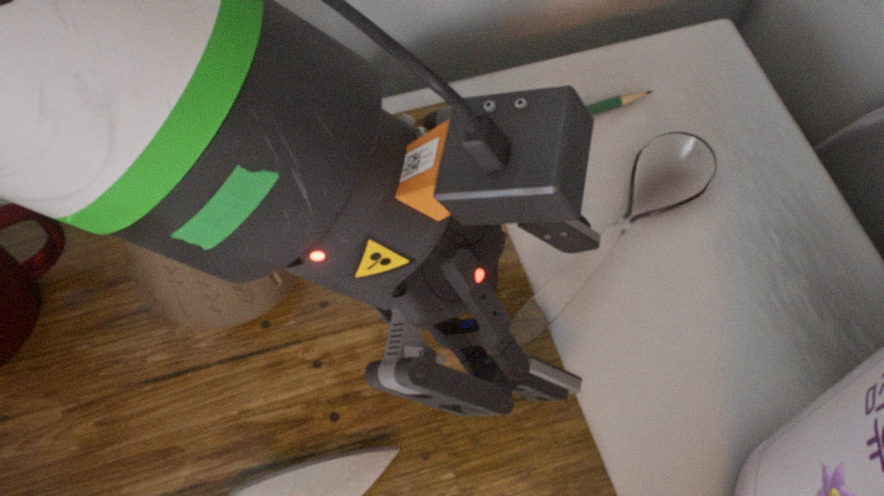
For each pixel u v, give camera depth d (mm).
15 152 248
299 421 443
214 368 458
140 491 429
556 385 406
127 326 470
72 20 235
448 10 576
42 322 473
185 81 255
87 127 247
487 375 384
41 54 234
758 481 375
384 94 638
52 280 485
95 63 241
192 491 428
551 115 287
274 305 471
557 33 628
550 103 290
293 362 458
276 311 471
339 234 315
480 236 384
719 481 423
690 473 425
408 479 427
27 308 458
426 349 360
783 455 347
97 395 453
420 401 371
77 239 496
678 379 447
